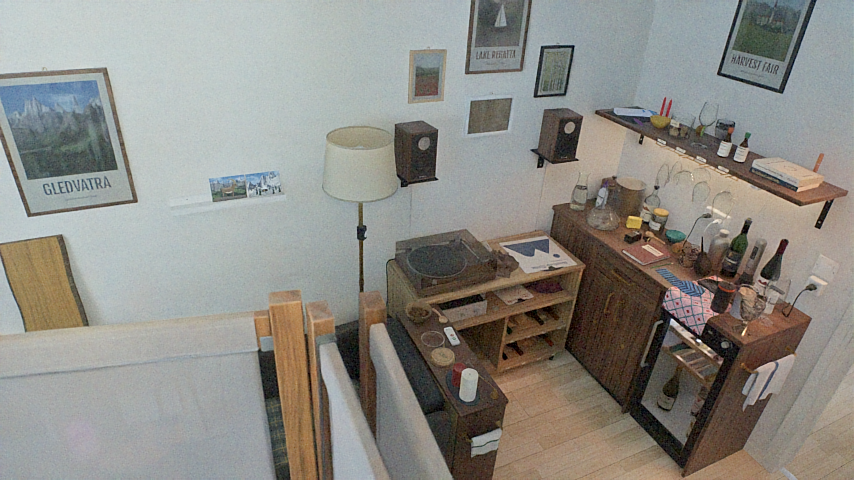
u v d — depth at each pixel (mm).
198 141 2172
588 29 2686
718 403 2307
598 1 2630
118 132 2014
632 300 2671
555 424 2829
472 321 2769
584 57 2759
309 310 695
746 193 2503
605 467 2605
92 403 733
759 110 2375
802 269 2314
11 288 2091
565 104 2856
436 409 1968
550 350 3204
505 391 3021
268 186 2368
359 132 2359
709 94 2595
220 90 2112
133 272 2323
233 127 2203
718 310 2273
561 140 2704
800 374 2396
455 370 2028
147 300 2413
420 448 548
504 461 2614
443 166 2727
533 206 3121
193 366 741
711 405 2354
